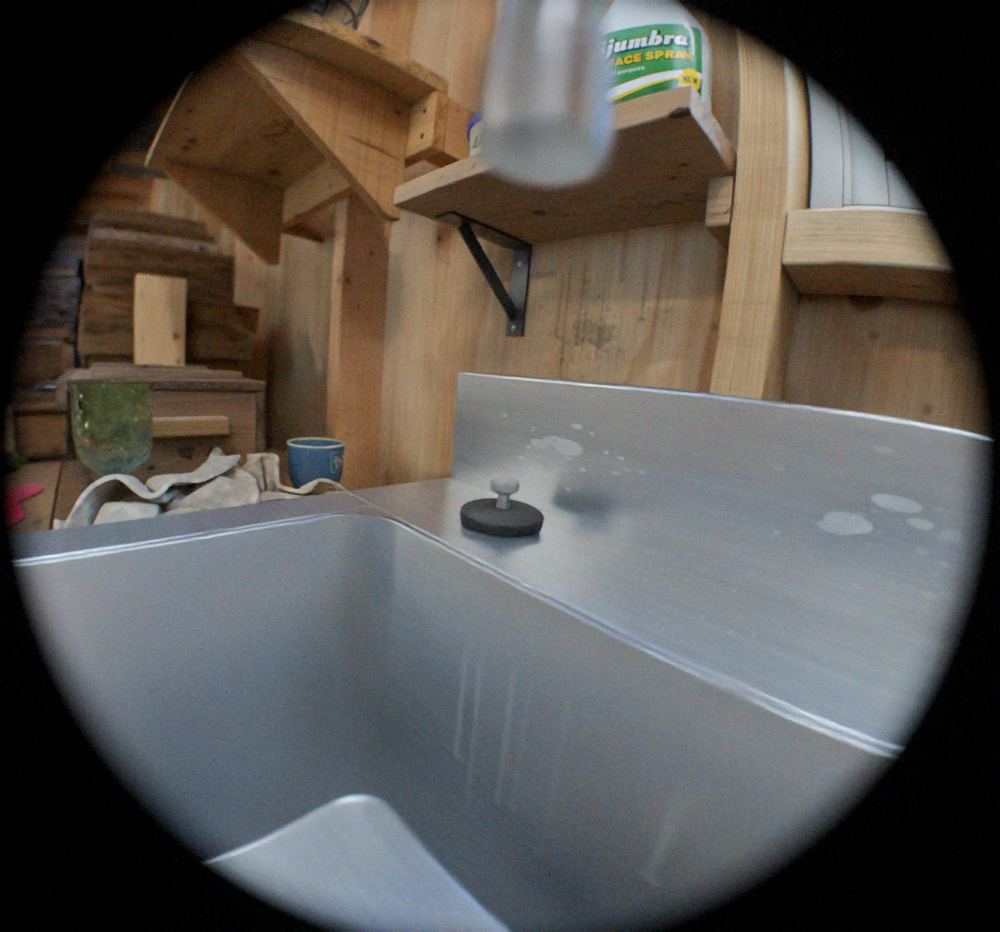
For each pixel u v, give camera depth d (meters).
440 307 0.647
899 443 0.216
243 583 0.290
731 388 0.302
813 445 0.248
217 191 0.694
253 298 1.120
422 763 0.338
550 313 0.510
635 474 0.332
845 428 0.235
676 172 0.297
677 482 0.310
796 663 0.187
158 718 0.258
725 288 0.298
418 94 0.473
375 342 0.746
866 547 0.231
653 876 0.196
